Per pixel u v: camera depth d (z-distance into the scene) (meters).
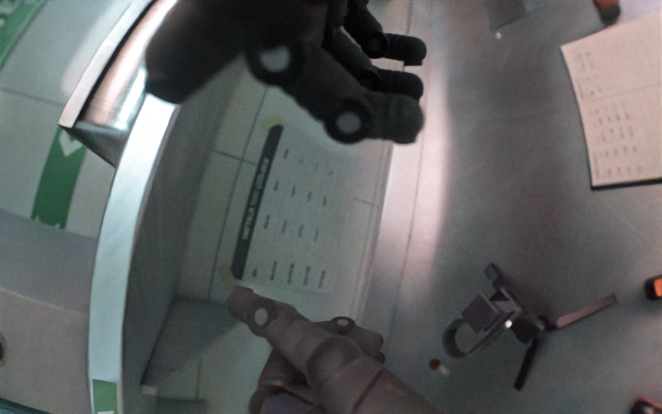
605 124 0.240
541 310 0.292
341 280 0.504
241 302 0.100
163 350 0.181
